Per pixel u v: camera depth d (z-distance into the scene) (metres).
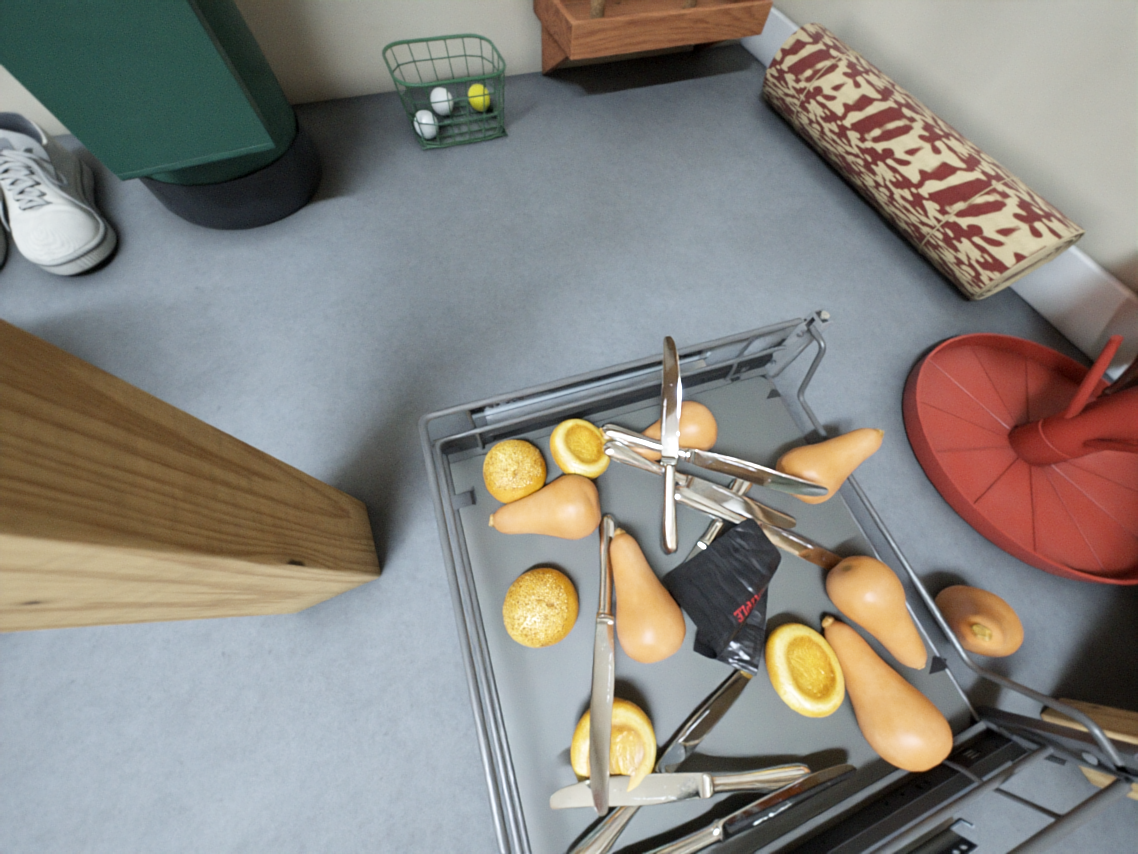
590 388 0.507
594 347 0.570
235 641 0.386
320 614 0.402
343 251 0.609
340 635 0.395
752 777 0.344
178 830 0.329
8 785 0.332
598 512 0.405
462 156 0.730
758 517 0.451
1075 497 0.521
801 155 0.819
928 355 0.577
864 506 0.453
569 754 0.356
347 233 0.626
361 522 0.417
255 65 0.521
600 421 0.501
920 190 0.647
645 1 0.815
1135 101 0.528
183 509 0.201
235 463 0.253
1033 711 0.416
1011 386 0.592
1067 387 0.600
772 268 0.669
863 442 0.431
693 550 0.437
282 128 0.574
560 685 0.378
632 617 0.354
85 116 0.403
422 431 0.367
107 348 0.508
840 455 0.429
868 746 0.377
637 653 0.346
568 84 0.863
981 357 0.612
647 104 0.854
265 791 0.343
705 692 0.385
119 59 0.386
